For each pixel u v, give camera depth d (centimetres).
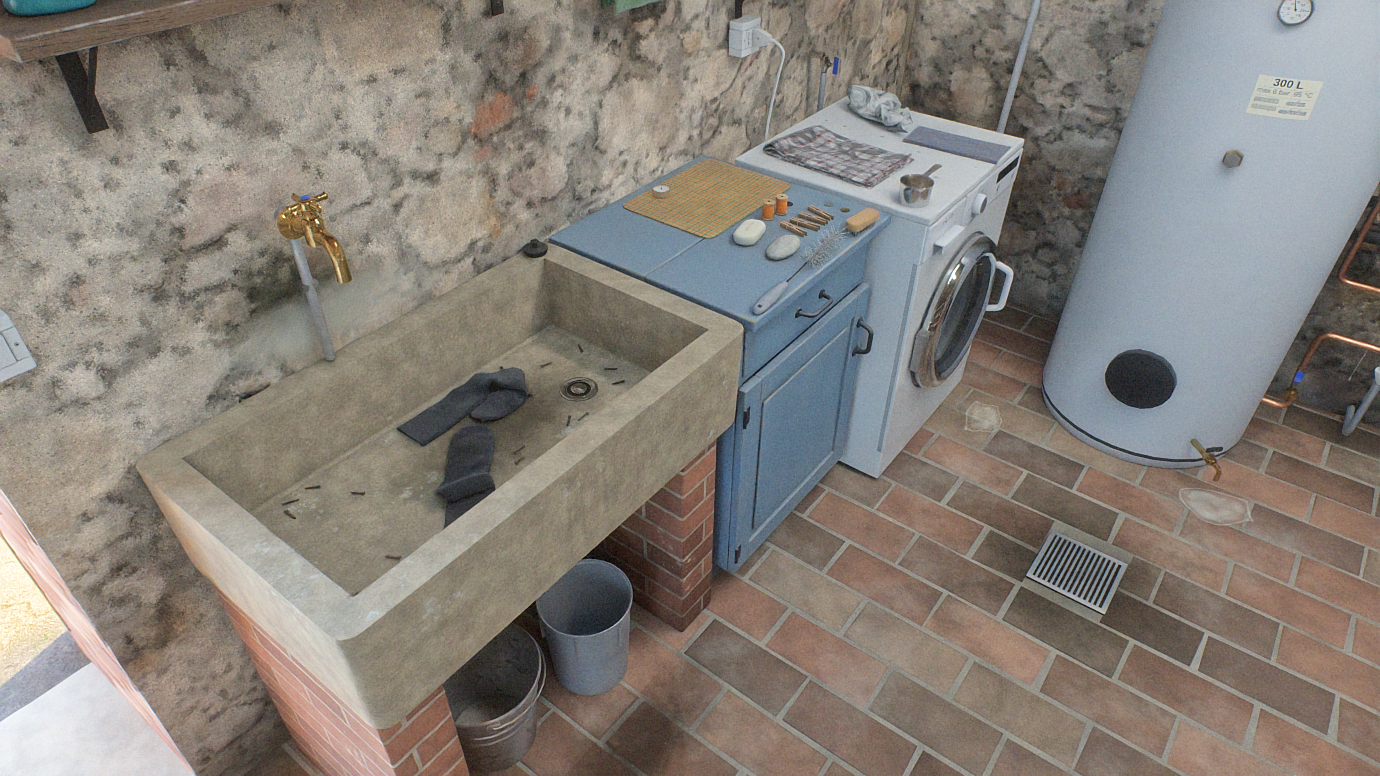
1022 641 209.0
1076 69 273.5
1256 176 201.5
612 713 193.2
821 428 225.1
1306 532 237.3
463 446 159.7
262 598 123.0
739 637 209.2
